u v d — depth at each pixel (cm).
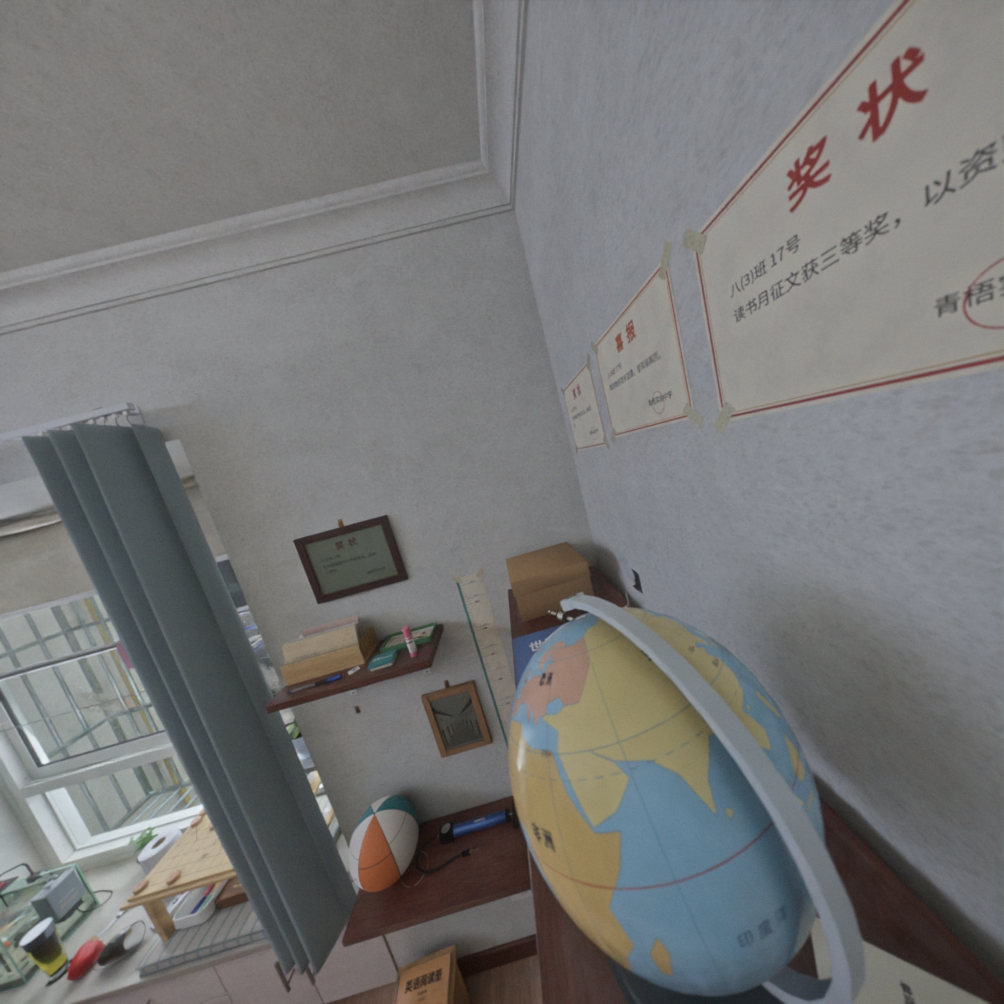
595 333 57.3
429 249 88.1
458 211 86.0
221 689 88.6
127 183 65.0
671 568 52.7
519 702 21.9
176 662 81.3
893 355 18.0
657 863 13.7
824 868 12.3
